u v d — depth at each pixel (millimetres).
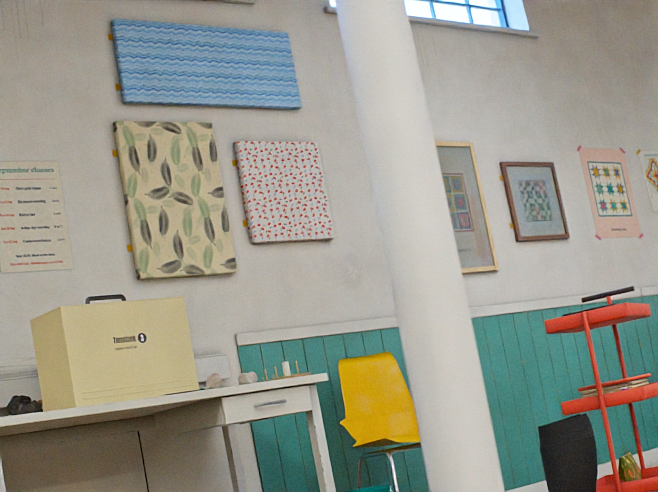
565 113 6428
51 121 4425
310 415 4049
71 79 4522
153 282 4544
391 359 4891
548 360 5846
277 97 5110
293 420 4792
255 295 4832
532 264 5952
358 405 4750
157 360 3842
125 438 4309
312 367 4916
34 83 4415
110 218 4490
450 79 5894
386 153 1772
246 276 4827
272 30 5229
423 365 1727
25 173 4303
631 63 6970
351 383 4776
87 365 3679
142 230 4528
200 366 4540
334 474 4856
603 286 6279
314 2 5432
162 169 4651
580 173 6383
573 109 6483
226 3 5100
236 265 4767
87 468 4184
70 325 3675
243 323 4762
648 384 4543
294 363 4863
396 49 1793
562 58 6535
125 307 3814
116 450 4274
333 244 5157
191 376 3909
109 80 4631
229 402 3813
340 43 5473
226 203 4850
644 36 7140
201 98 4852
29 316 4184
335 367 4992
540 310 5895
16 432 3803
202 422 3891
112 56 4666
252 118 5040
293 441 4767
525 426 5633
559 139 6337
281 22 5274
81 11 4622
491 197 5875
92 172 4487
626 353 6258
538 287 5940
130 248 4513
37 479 4053
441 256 1746
